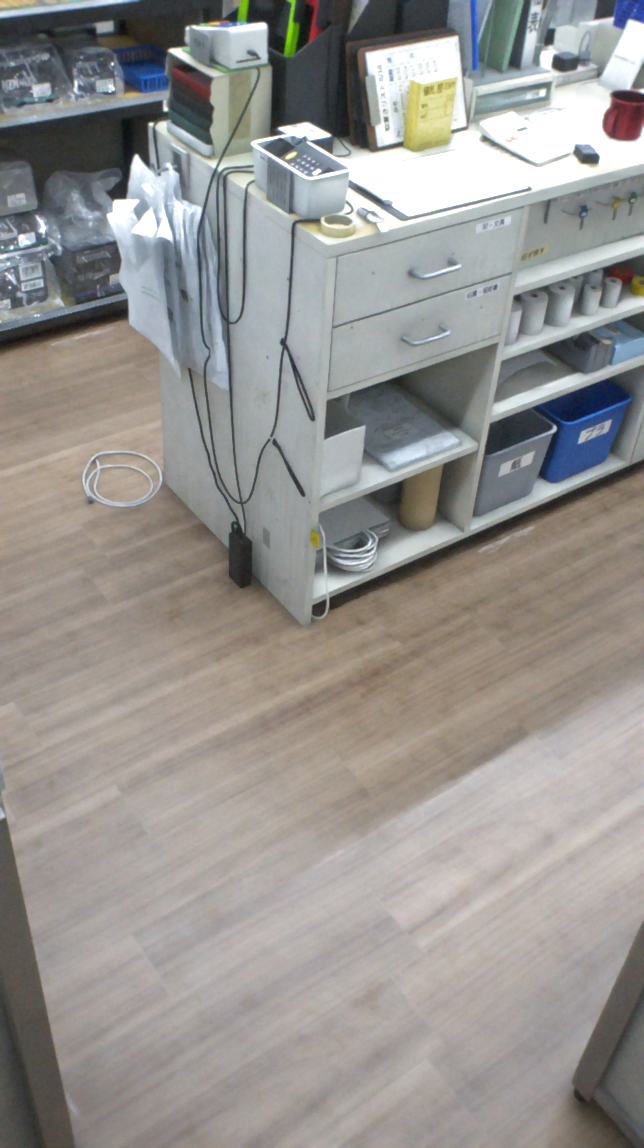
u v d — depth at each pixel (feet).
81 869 6.696
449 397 8.447
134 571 8.715
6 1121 4.888
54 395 10.496
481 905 6.666
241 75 6.957
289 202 6.581
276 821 7.033
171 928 6.438
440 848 6.951
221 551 8.952
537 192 7.119
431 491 8.664
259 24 6.850
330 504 7.735
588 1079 5.625
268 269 6.975
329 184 6.480
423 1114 5.735
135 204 7.588
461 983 6.285
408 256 6.773
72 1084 5.748
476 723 7.738
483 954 6.427
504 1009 6.184
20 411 10.267
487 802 7.237
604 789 7.371
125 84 10.617
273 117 7.302
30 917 6.441
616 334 8.957
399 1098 5.788
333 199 6.568
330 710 7.752
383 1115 5.720
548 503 9.622
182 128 7.469
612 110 7.765
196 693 7.800
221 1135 5.602
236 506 8.571
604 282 8.422
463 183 7.088
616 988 5.129
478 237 7.038
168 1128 5.613
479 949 6.449
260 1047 5.947
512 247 7.279
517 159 7.477
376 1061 5.926
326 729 7.621
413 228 6.665
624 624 8.577
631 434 9.605
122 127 12.389
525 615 8.590
